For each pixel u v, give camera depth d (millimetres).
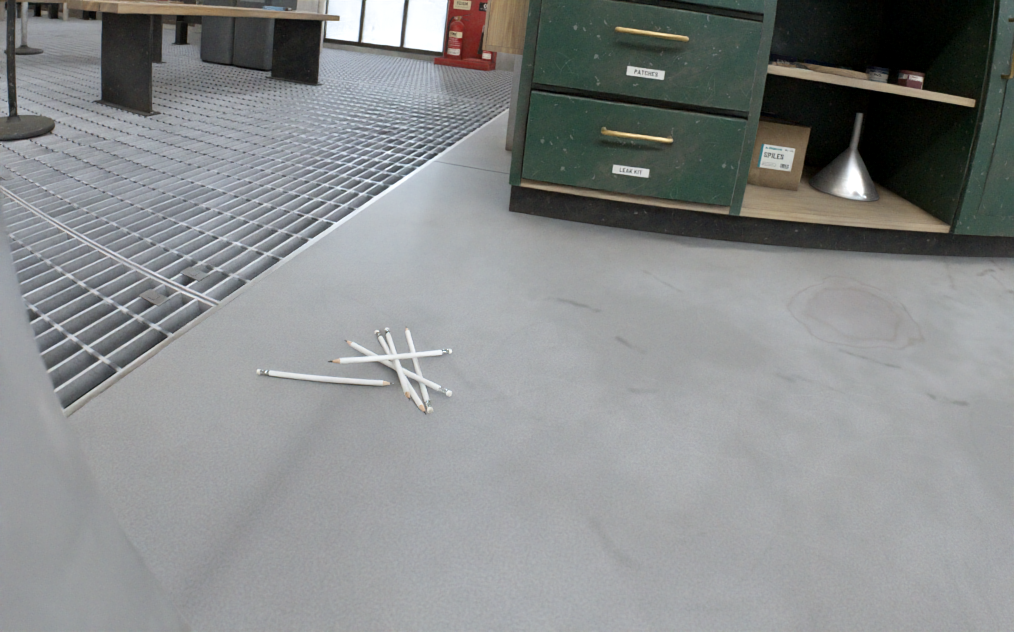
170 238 775
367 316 679
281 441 402
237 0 2889
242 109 1841
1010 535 281
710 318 806
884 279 987
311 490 352
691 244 1146
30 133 968
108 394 360
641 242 1132
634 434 512
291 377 501
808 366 661
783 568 313
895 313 825
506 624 256
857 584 280
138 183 928
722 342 730
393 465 413
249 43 2914
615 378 622
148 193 892
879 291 926
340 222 992
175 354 471
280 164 1330
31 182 747
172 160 1121
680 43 1083
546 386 590
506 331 709
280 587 239
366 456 416
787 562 320
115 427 324
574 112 1124
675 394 594
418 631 236
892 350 694
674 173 1119
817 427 520
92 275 575
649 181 1127
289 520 309
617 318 786
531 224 1164
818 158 1703
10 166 782
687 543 353
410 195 1233
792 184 1328
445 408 518
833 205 1214
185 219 859
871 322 794
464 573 302
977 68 1060
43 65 1962
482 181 1441
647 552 342
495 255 971
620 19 1089
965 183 1057
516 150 1167
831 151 1694
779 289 932
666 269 997
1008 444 422
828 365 662
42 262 522
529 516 378
